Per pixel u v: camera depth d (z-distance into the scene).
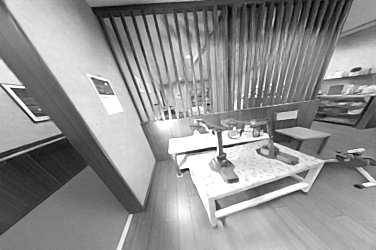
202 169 0.863
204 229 0.816
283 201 0.946
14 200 1.061
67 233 0.899
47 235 0.902
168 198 1.106
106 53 1.016
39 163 1.304
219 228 0.811
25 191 1.143
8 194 1.035
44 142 1.399
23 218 1.077
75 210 1.096
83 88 0.645
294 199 0.952
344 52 2.318
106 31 1.028
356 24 1.827
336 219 0.782
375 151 1.424
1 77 1.170
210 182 0.727
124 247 0.768
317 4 1.123
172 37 1.557
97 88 0.765
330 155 1.450
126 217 0.970
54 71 0.500
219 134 0.745
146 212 0.992
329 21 1.203
